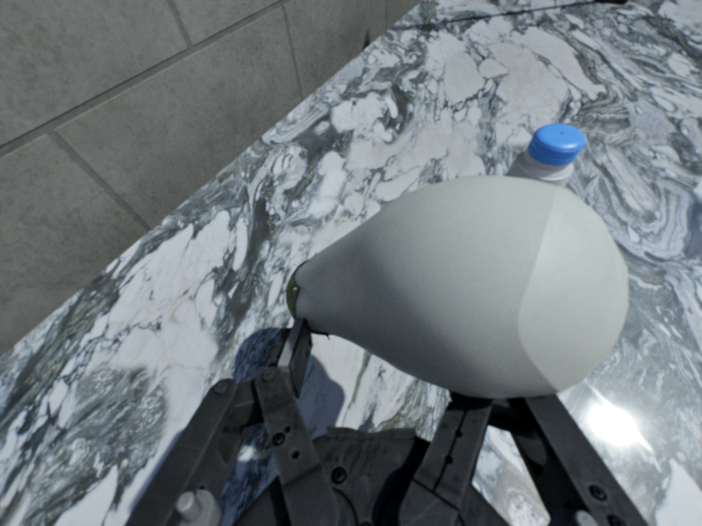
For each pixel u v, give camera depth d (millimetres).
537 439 107
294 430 93
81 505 209
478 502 77
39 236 319
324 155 423
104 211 365
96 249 373
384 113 474
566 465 82
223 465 106
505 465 202
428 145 416
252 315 285
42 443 235
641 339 242
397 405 229
